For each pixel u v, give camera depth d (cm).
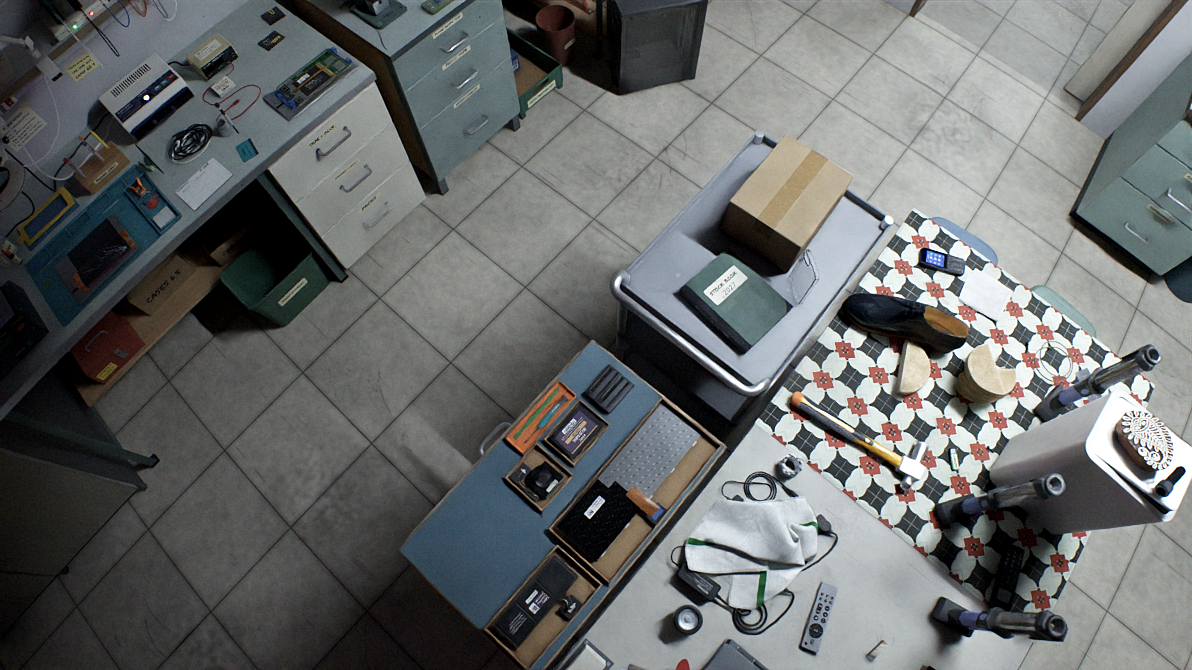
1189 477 97.4
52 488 166.5
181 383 223.9
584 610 121.8
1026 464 121.1
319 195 197.8
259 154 170.9
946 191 254.6
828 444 139.1
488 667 187.6
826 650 122.5
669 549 131.0
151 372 225.6
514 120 261.0
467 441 215.7
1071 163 261.3
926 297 153.0
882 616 124.7
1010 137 266.4
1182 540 196.6
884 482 135.6
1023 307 151.8
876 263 156.8
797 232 141.0
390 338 230.6
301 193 190.8
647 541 127.0
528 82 272.7
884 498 134.2
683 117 269.3
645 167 259.1
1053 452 112.8
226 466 211.9
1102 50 250.4
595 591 121.8
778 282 150.6
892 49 286.5
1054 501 120.0
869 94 275.0
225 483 209.6
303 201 193.7
